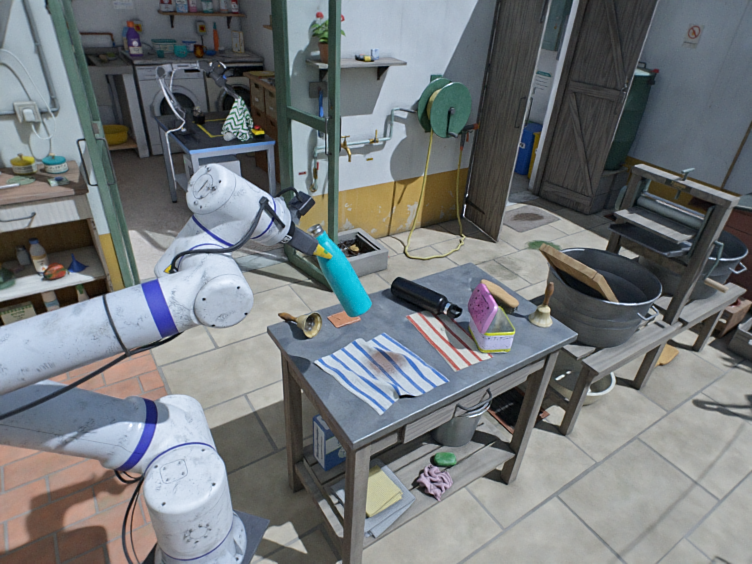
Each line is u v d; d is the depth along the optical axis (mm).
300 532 1892
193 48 4874
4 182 2219
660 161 4501
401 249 3817
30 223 2196
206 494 989
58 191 2185
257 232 976
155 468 1029
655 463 2291
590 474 2211
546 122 4674
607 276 2476
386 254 3475
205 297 803
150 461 1080
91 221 2350
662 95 4343
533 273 3657
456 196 4082
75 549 1785
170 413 1132
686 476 2246
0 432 892
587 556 1898
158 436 1082
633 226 2517
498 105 3701
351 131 3326
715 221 2155
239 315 853
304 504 1989
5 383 724
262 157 4834
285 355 1523
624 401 2612
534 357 1596
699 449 2378
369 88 3245
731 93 3922
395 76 3311
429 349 1574
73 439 974
